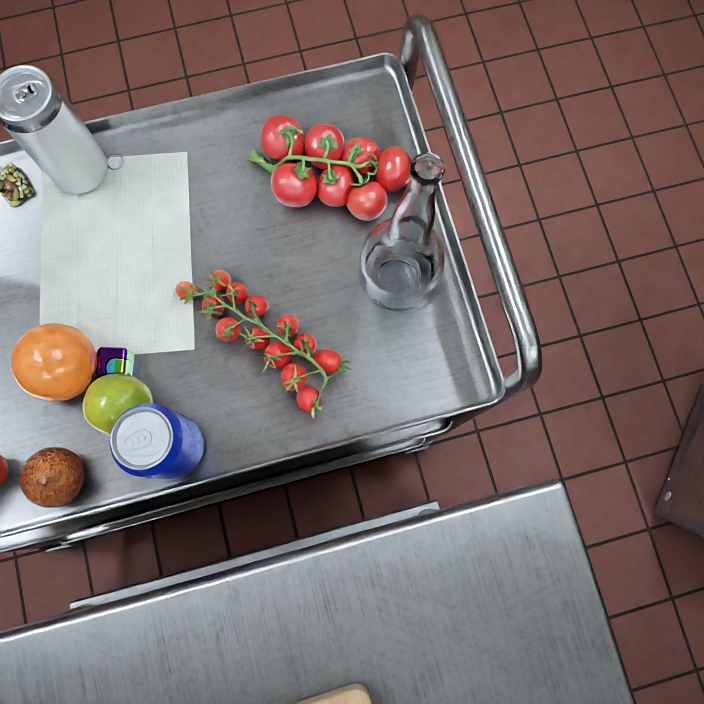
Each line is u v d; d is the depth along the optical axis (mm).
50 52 1752
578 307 1605
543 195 1671
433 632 586
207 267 756
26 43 1758
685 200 1671
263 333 711
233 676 576
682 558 1476
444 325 743
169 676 576
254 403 721
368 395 724
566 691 575
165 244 761
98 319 741
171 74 1740
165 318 742
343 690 561
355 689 556
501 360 1574
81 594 1449
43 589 1450
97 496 698
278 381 727
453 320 744
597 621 589
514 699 574
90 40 1761
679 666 1425
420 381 728
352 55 1757
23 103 630
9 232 764
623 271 1627
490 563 599
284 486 1504
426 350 736
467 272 731
